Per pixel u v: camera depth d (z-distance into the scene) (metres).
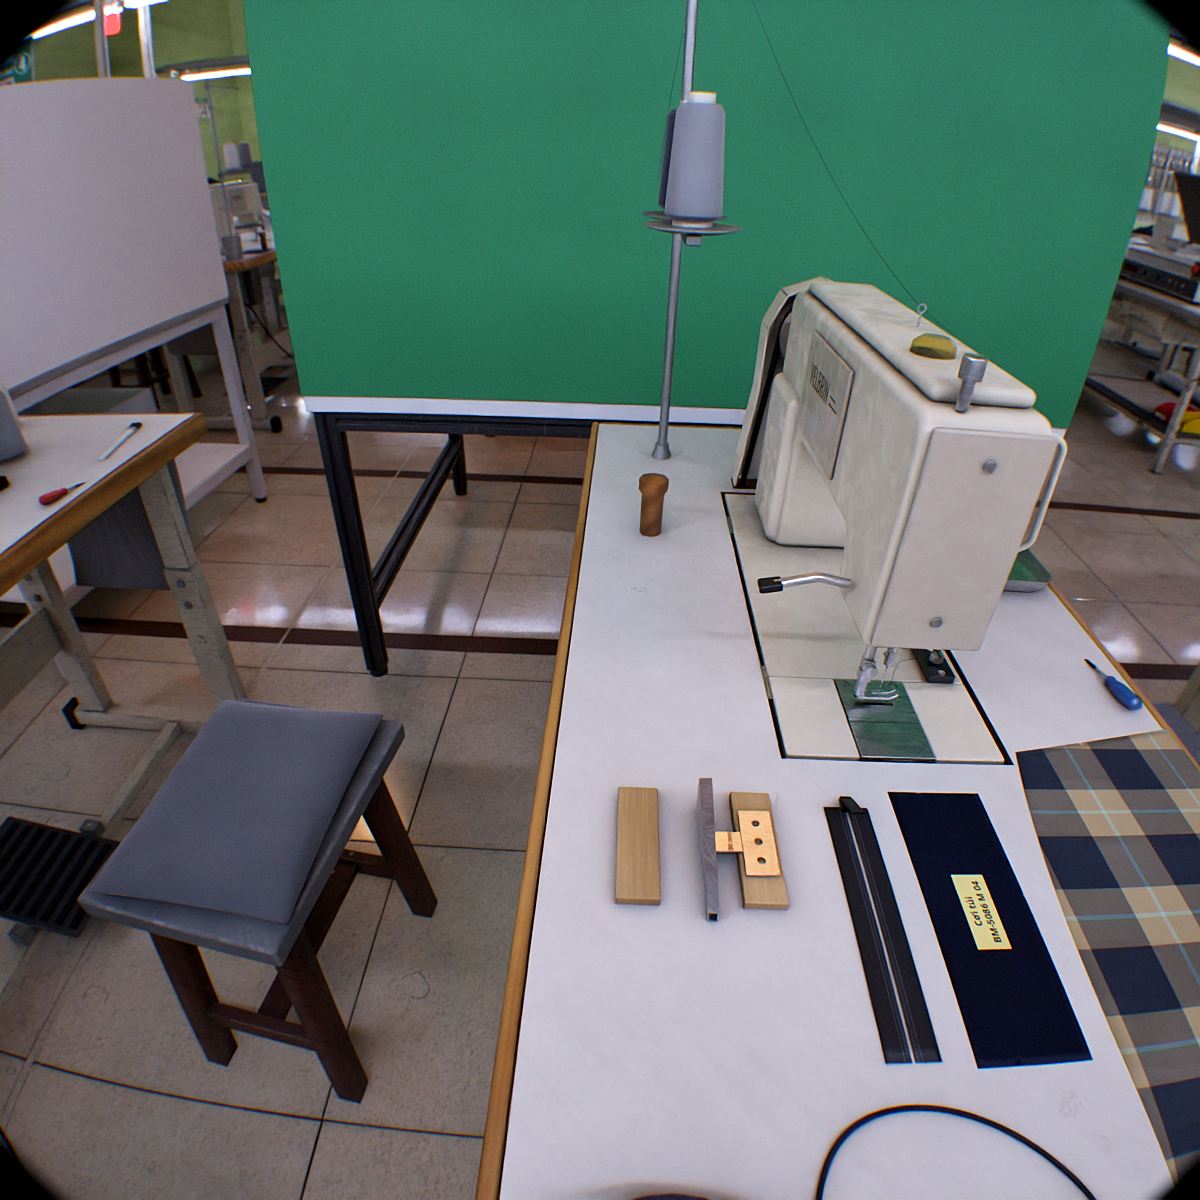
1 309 1.316
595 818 0.489
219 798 0.812
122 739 1.528
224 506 2.497
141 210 1.695
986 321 1.205
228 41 9.069
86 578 1.378
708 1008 0.381
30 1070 0.921
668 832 0.481
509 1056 0.356
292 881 0.737
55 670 1.714
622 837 0.467
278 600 2.009
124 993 1.052
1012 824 0.490
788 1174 0.310
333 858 0.812
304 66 1.004
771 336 0.858
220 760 0.862
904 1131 0.325
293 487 2.637
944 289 1.178
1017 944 0.409
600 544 0.813
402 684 1.723
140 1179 0.823
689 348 1.255
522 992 0.388
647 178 1.099
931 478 0.430
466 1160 0.897
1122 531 2.549
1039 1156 0.309
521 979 0.393
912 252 1.146
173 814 0.789
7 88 1.167
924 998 0.384
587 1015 0.376
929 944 0.413
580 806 0.498
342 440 1.416
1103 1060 0.348
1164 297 3.009
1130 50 0.930
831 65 0.993
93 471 0.959
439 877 1.280
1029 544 0.496
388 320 1.238
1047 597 0.745
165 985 1.072
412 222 1.143
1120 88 0.969
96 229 1.551
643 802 0.492
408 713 1.639
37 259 1.389
